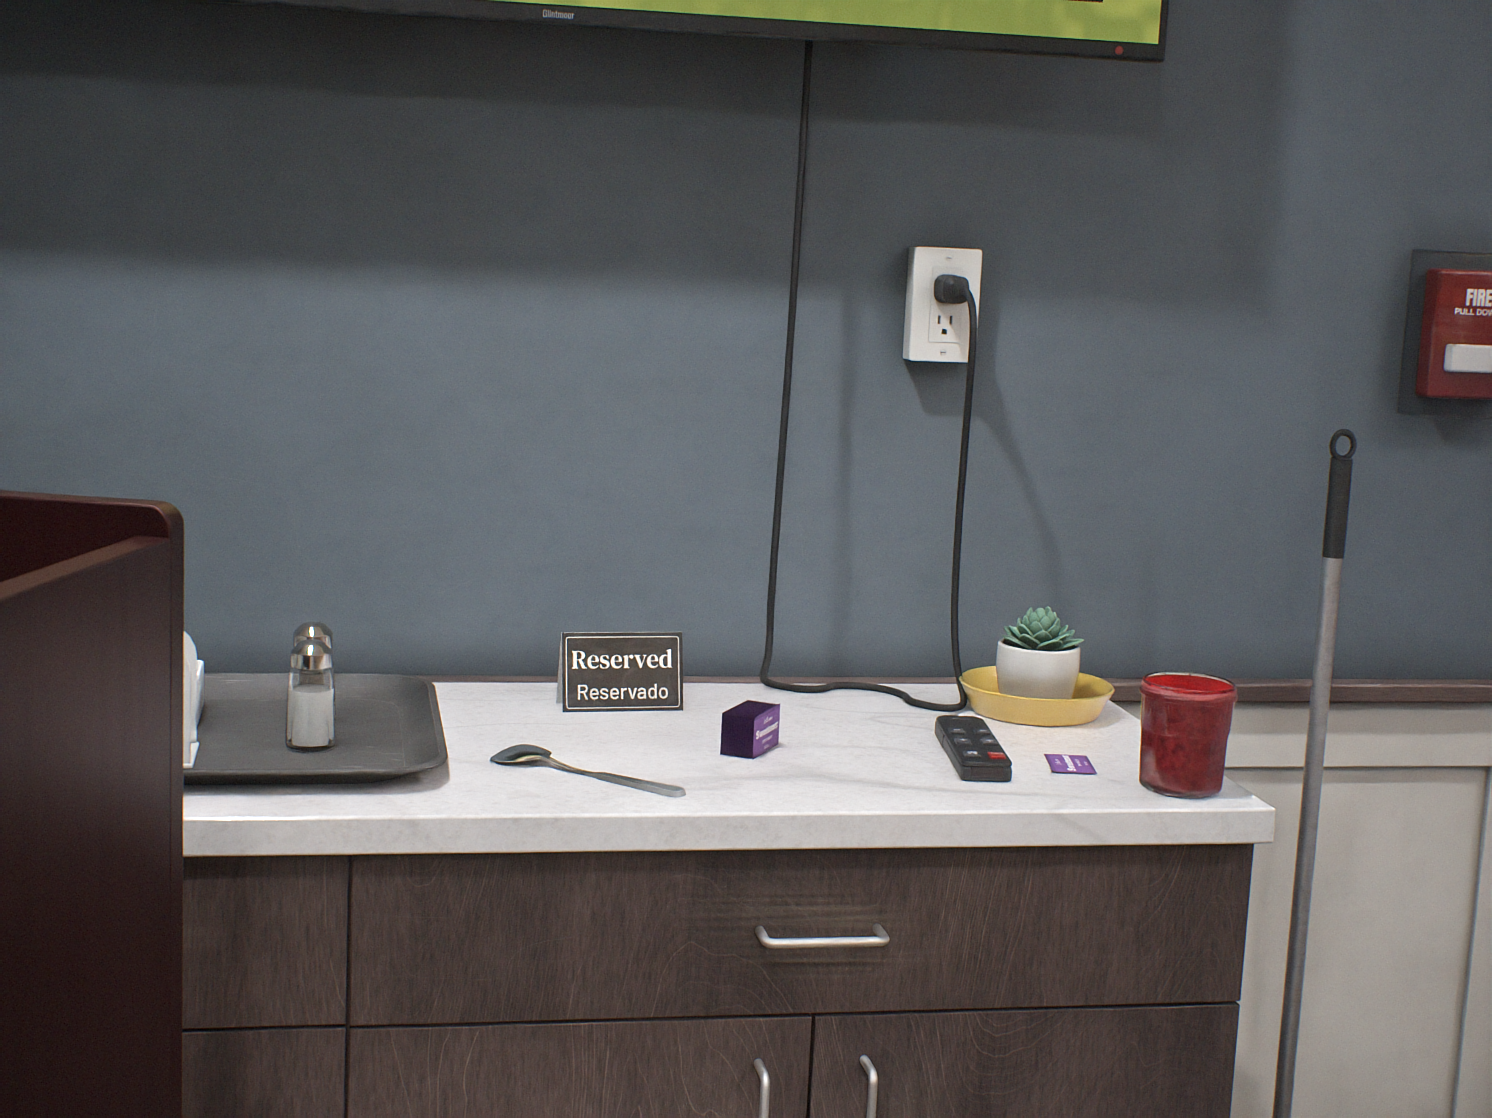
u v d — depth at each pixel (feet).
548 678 7.075
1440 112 7.394
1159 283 7.305
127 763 3.428
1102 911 5.933
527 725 6.418
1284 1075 7.142
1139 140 7.206
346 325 6.810
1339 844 7.784
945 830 5.697
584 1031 5.702
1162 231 7.275
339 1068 5.590
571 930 5.648
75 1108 3.317
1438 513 7.651
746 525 7.171
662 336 7.009
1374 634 7.683
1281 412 7.470
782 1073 5.832
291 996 5.533
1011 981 5.916
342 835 5.387
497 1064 5.671
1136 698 7.442
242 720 6.263
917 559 7.306
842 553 7.252
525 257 6.881
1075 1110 6.021
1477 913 7.913
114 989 3.436
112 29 6.527
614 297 6.957
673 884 5.680
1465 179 7.454
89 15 6.508
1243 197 7.310
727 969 5.750
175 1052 3.717
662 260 6.967
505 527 7.017
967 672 7.009
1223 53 7.210
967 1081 5.942
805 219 7.034
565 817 5.491
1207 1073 6.081
